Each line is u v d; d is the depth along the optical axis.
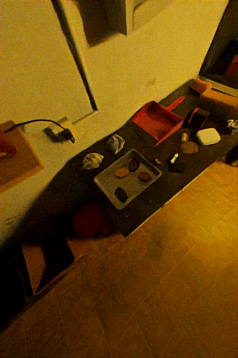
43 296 1.139
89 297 1.128
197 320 1.023
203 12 0.641
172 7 0.538
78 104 0.534
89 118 0.610
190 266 1.142
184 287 1.093
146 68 0.622
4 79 0.383
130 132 0.743
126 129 0.756
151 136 0.706
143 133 0.724
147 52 0.576
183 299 1.067
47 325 1.100
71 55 0.427
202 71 0.887
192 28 0.652
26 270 0.887
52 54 0.402
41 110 0.472
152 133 0.717
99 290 1.137
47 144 0.573
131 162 0.633
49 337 1.075
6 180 0.342
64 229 0.956
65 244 1.306
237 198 1.341
